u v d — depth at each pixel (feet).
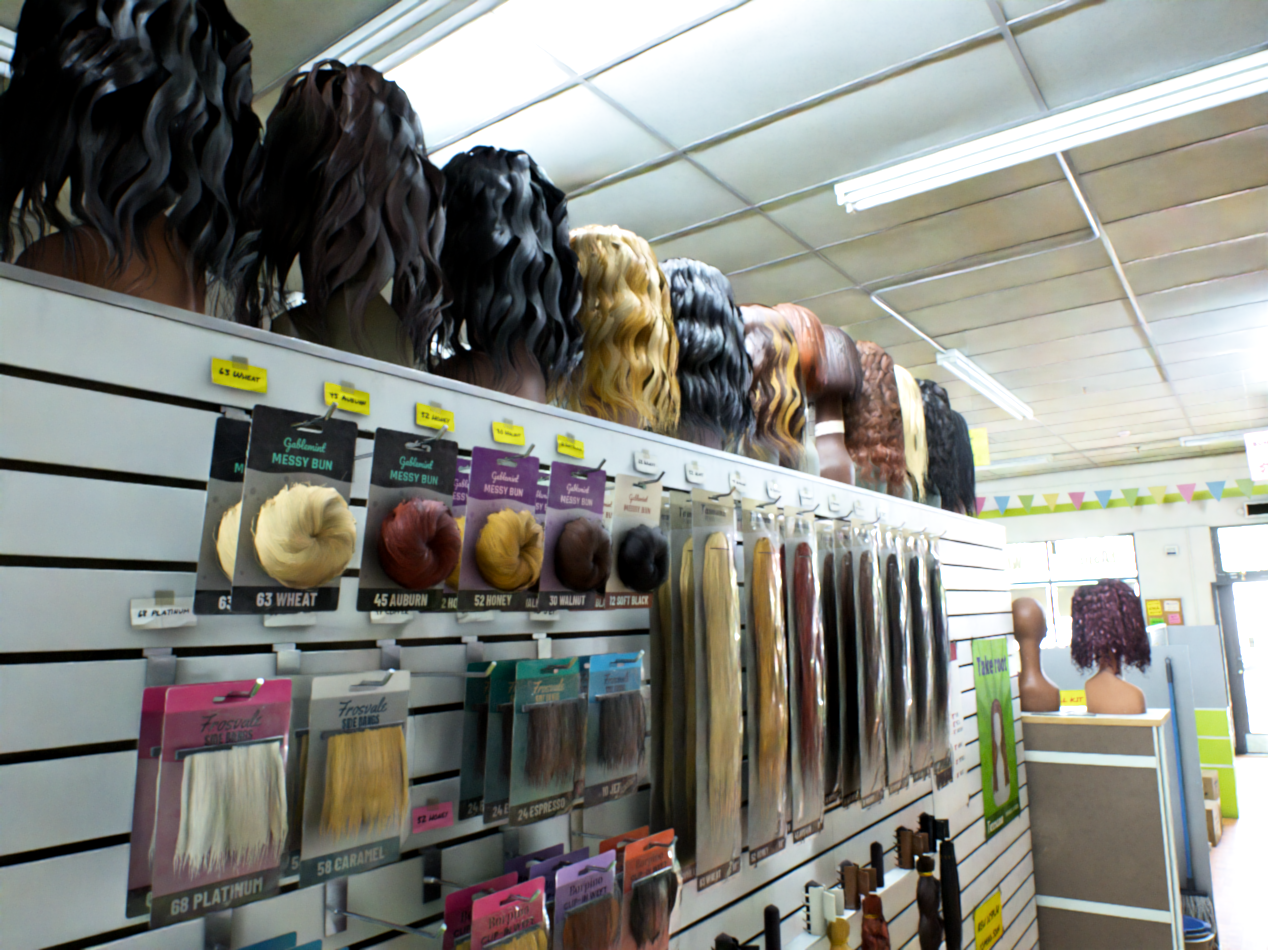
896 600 6.082
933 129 10.720
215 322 2.741
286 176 3.596
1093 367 21.566
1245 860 19.791
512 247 4.342
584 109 10.116
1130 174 11.949
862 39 8.956
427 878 3.133
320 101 3.704
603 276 5.174
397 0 8.198
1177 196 12.615
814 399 8.139
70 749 2.302
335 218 3.499
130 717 2.398
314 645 2.943
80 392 2.395
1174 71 9.558
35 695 2.215
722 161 11.399
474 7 8.000
